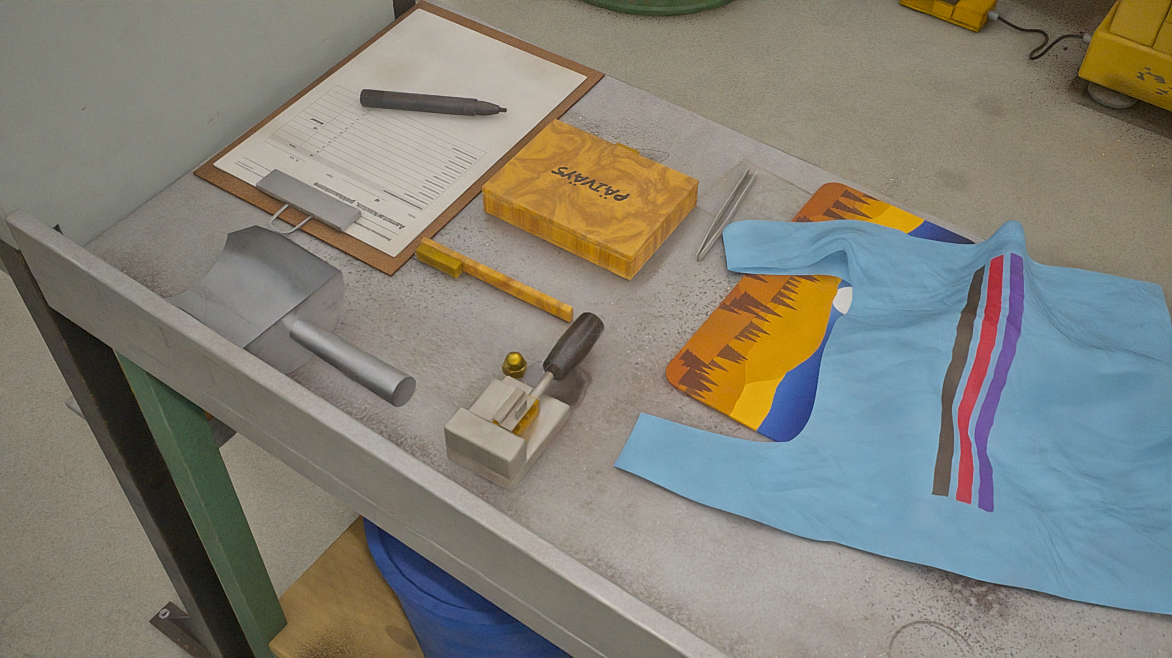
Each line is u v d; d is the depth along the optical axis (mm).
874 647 759
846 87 2544
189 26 1005
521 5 2736
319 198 1019
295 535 1795
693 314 949
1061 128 2459
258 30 1075
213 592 1445
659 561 799
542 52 1175
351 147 1074
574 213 984
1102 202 2309
